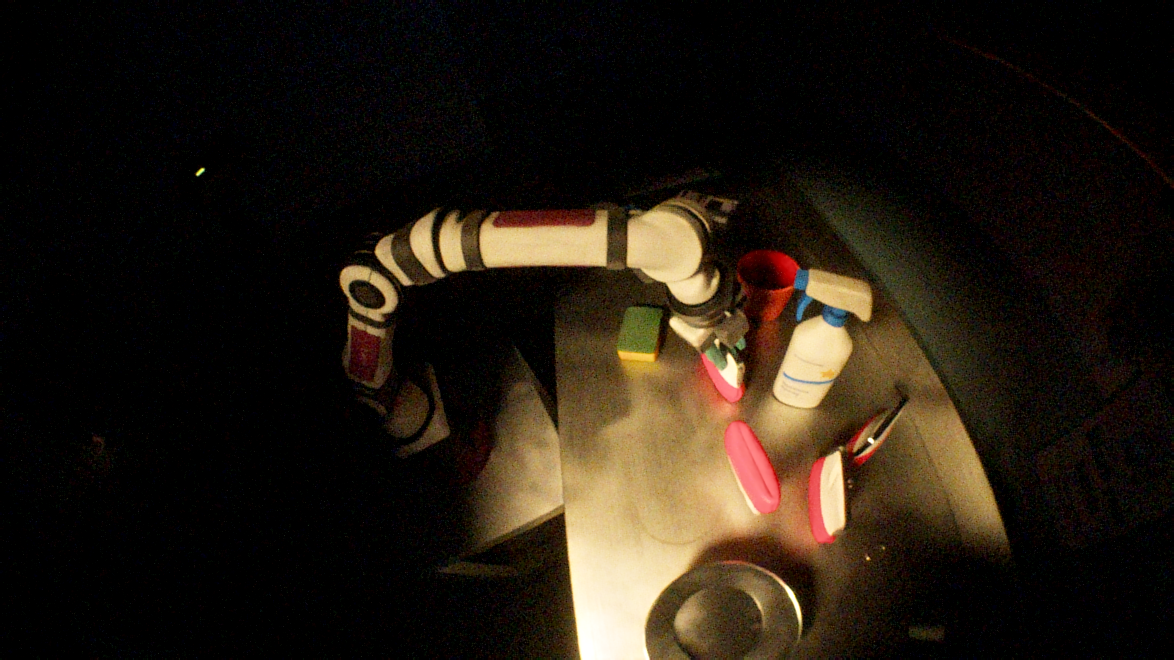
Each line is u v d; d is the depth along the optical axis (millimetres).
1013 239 216
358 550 1188
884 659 223
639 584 374
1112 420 90
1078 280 137
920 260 387
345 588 1052
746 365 554
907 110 317
